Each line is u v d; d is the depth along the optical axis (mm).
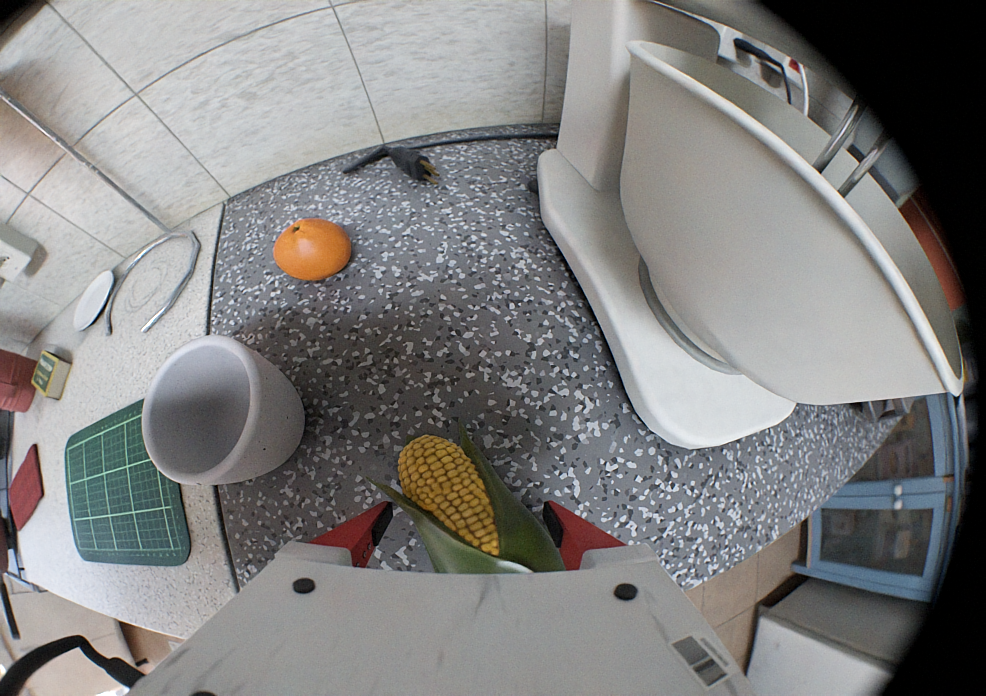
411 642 53
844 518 353
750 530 133
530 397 193
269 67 151
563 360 194
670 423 143
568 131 163
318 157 287
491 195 235
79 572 246
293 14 93
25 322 350
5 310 293
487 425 195
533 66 165
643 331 156
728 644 576
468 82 197
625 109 102
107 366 293
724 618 630
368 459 206
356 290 236
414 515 144
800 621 310
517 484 184
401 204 250
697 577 138
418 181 255
